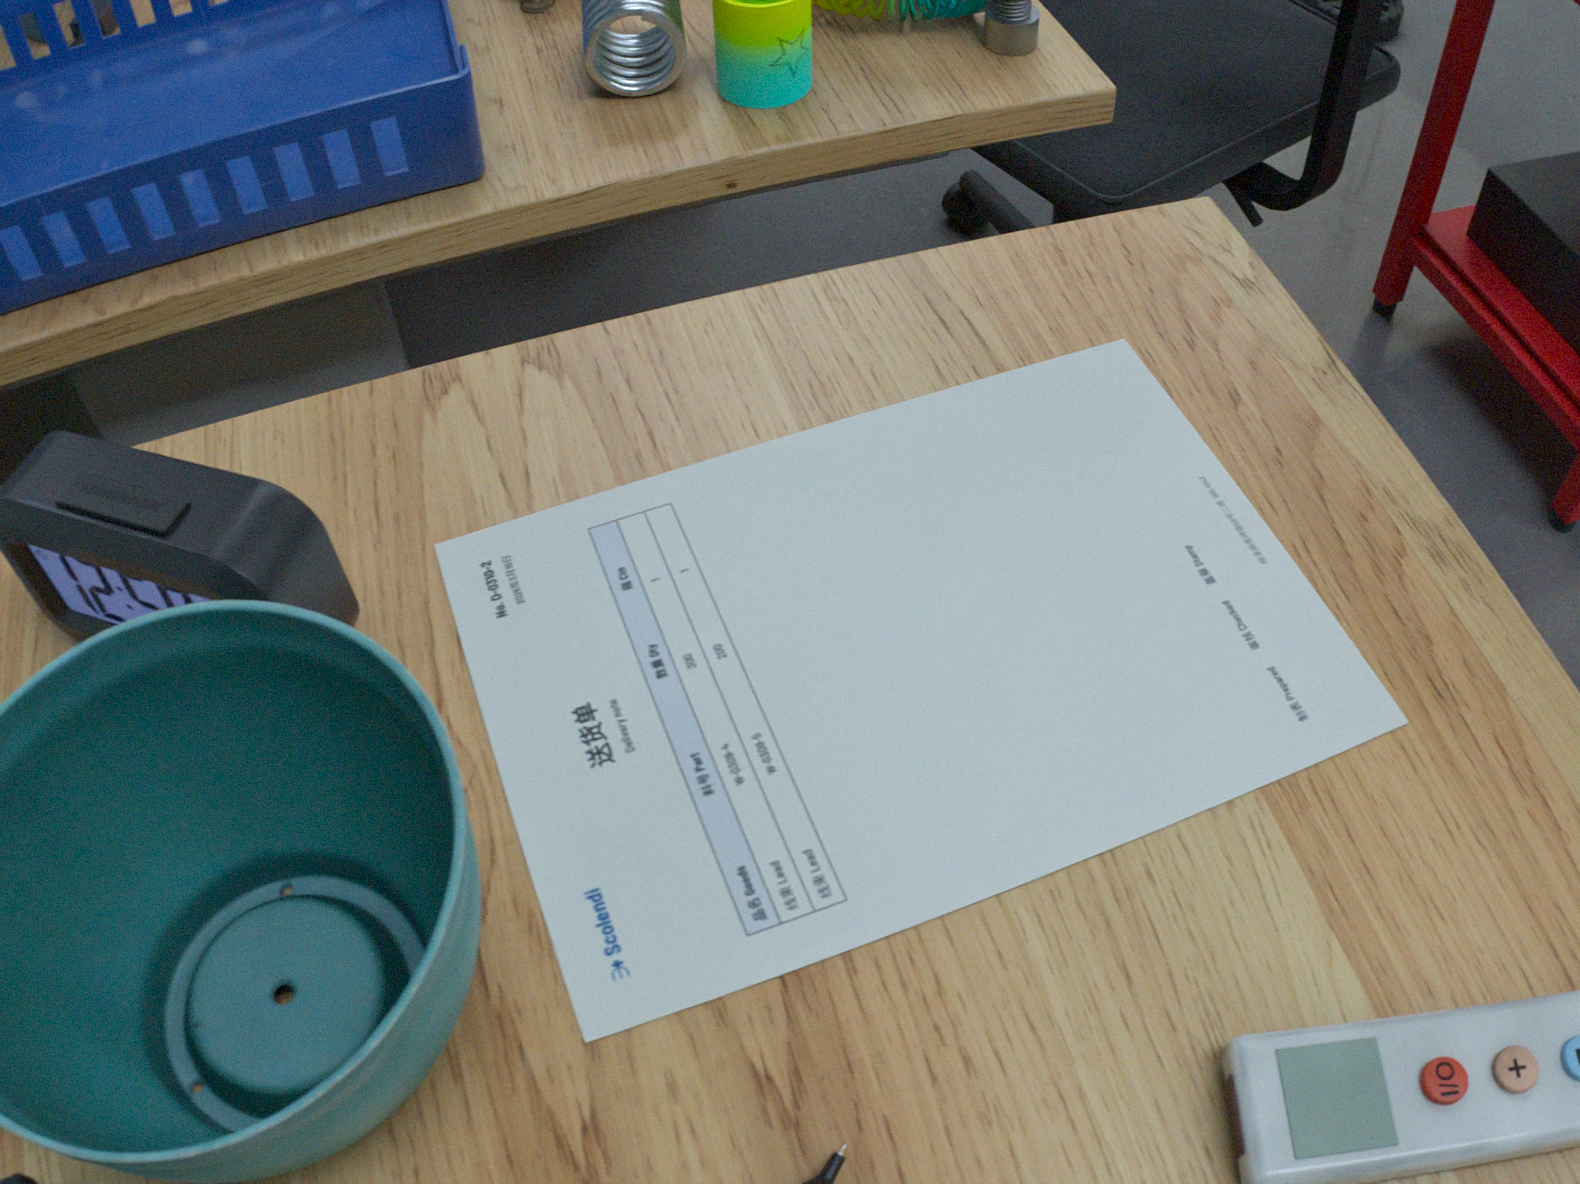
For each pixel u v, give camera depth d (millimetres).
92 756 394
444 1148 391
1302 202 1173
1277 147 1175
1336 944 420
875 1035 411
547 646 501
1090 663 489
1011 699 481
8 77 768
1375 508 528
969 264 622
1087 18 1253
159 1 770
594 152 687
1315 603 501
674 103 711
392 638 506
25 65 767
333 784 424
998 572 514
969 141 714
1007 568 515
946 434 557
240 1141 290
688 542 528
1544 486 1493
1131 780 459
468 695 490
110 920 404
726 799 461
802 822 455
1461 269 1503
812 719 479
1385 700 474
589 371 588
